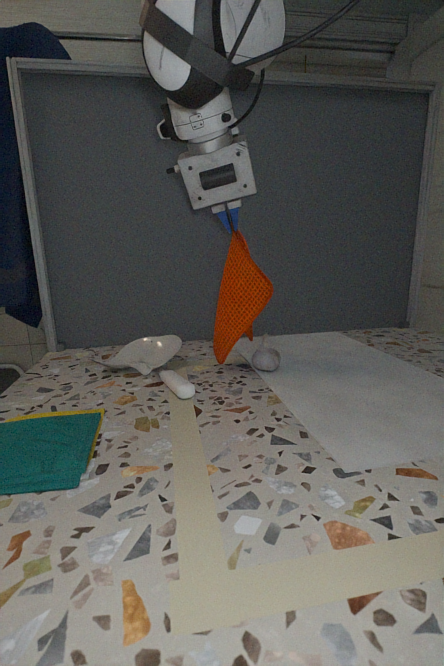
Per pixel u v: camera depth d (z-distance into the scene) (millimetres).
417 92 876
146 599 241
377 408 507
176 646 211
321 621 224
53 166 782
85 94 759
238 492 346
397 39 1718
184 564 267
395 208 940
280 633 217
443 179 1510
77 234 823
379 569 259
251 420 491
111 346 894
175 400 562
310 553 274
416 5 1710
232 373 678
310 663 201
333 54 1799
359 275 968
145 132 797
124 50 977
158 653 208
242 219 879
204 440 442
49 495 348
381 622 222
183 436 452
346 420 475
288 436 447
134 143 798
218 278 904
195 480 365
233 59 343
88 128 776
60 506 332
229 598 240
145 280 874
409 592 241
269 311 948
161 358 735
